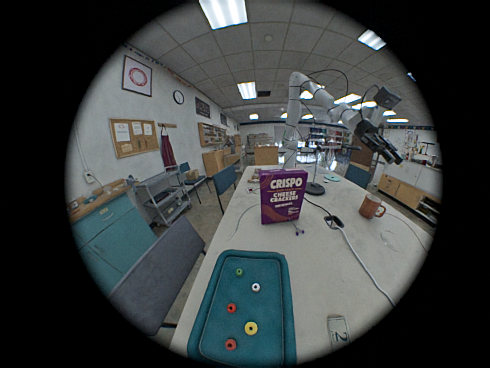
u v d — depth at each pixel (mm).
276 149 3027
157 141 1202
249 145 8696
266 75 1850
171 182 1585
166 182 1460
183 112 1741
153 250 164
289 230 320
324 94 300
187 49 711
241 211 447
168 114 1340
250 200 531
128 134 691
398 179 864
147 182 919
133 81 492
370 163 1635
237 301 126
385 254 118
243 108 4070
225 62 1270
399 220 177
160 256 176
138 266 109
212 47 825
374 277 89
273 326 75
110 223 324
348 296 87
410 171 606
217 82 1964
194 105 2088
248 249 265
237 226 358
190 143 2154
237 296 136
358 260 150
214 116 3377
